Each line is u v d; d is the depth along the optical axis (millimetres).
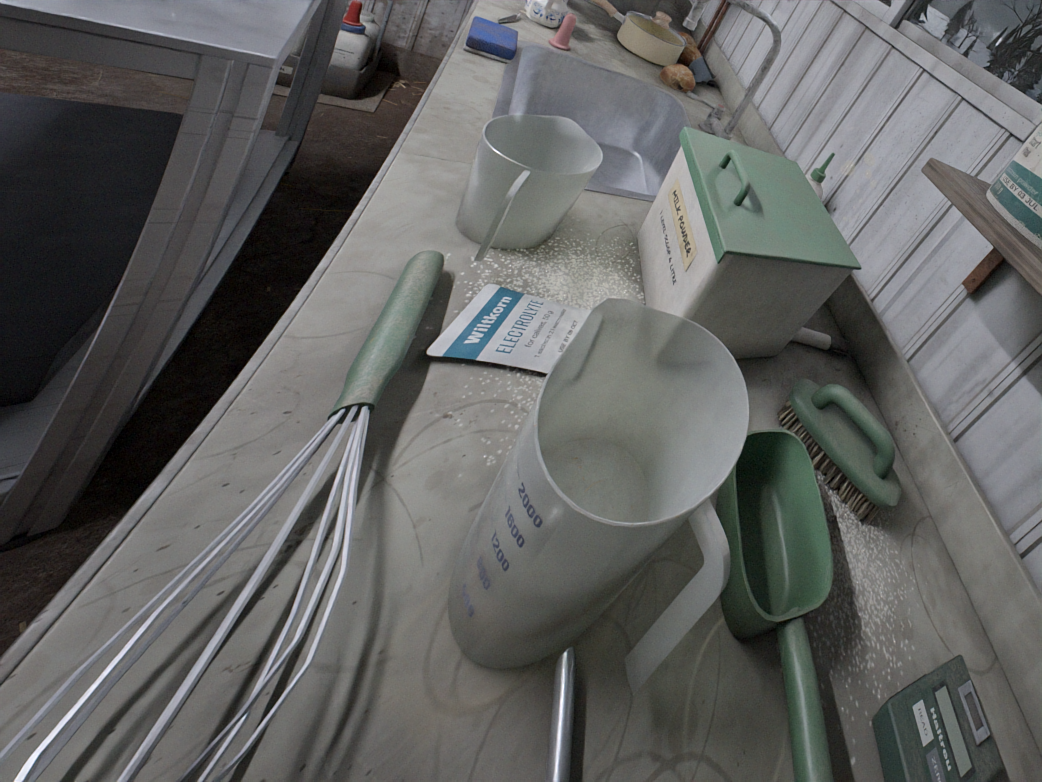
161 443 938
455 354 422
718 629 385
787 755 362
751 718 363
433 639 314
